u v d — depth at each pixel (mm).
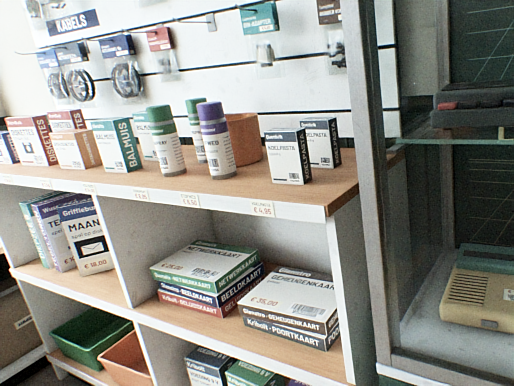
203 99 938
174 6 1055
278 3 905
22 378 1565
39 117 1126
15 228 1390
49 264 1349
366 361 780
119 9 1158
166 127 857
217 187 768
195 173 890
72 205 1214
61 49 1256
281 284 970
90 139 1065
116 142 943
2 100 1748
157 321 1008
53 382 1543
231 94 1061
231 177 825
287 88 969
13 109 1727
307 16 881
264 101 1016
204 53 1059
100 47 1205
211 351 1168
